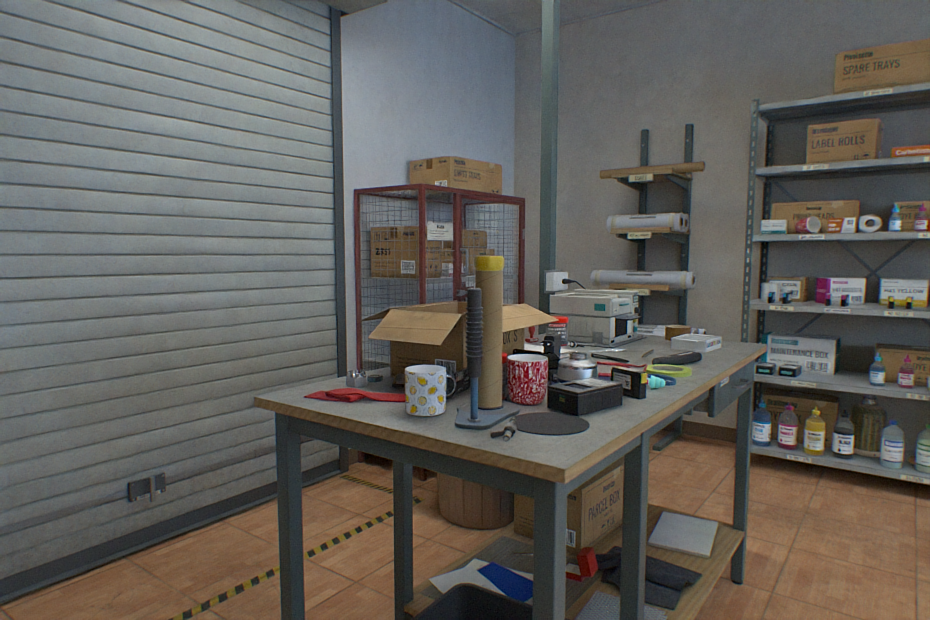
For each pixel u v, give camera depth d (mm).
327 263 3061
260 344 2772
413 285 3679
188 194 2458
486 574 1815
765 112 3260
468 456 976
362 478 3135
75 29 2099
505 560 1900
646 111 3902
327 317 3086
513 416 1152
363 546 2407
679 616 1609
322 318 3059
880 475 2913
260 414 2794
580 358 1348
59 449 2135
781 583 2141
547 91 2327
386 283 3488
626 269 4064
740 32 3543
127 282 2285
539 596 952
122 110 2238
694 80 3714
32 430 2064
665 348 1983
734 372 1804
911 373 2877
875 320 3265
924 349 2993
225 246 2602
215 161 2545
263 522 2621
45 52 2030
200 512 2584
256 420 2780
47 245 2067
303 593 1369
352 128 3211
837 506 2795
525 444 983
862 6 3190
